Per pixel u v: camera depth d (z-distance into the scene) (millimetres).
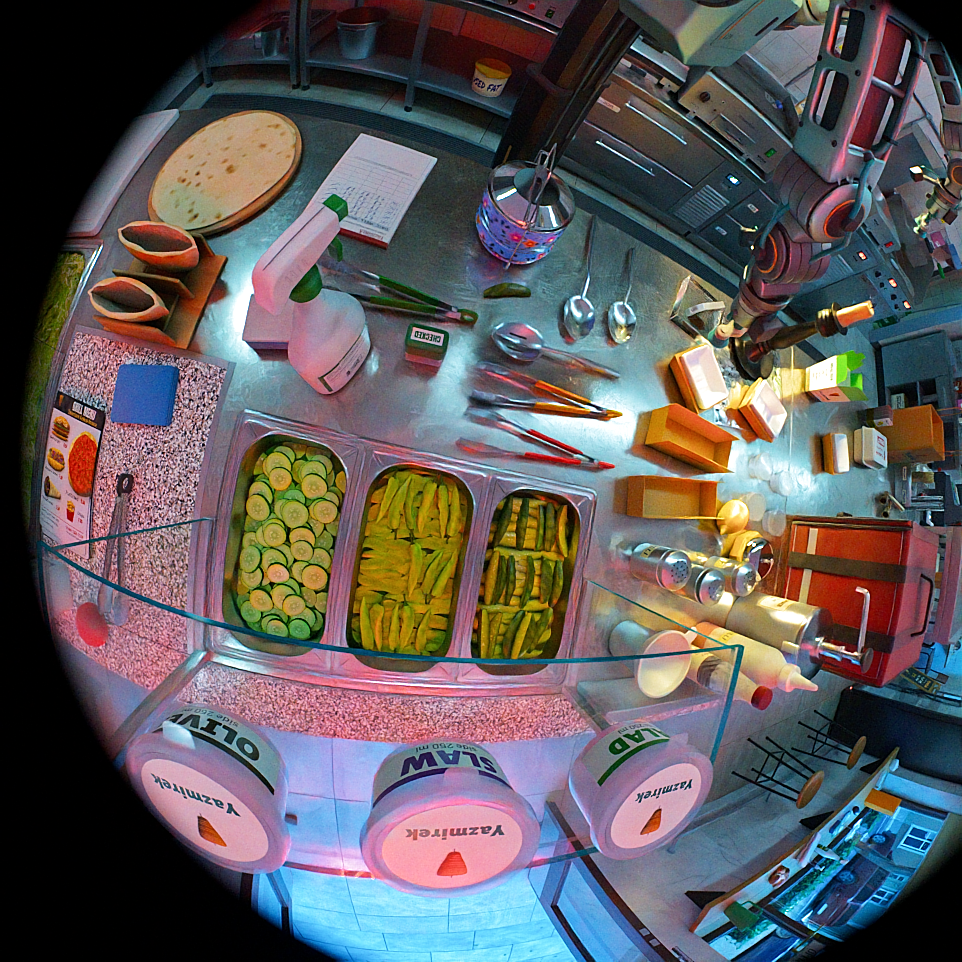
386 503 464
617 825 168
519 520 559
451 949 974
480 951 1047
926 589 674
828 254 275
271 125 345
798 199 244
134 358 285
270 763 120
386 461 452
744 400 760
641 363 651
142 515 289
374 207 443
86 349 232
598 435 600
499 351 532
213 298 345
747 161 1363
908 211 1557
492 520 551
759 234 317
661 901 1045
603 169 1569
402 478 485
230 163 321
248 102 893
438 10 1040
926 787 1470
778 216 279
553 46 507
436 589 485
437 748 167
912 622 615
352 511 429
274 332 361
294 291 225
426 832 121
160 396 299
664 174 1528
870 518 657
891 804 1417
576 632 559
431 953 905
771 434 753
